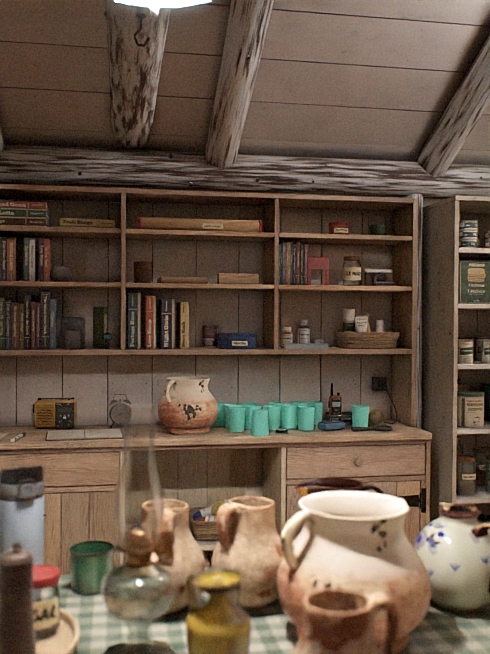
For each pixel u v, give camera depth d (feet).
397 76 9.685
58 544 9.263
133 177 10.259
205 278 10.143
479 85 9.360
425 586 3.819
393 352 10.514
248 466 10.970
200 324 10.849
